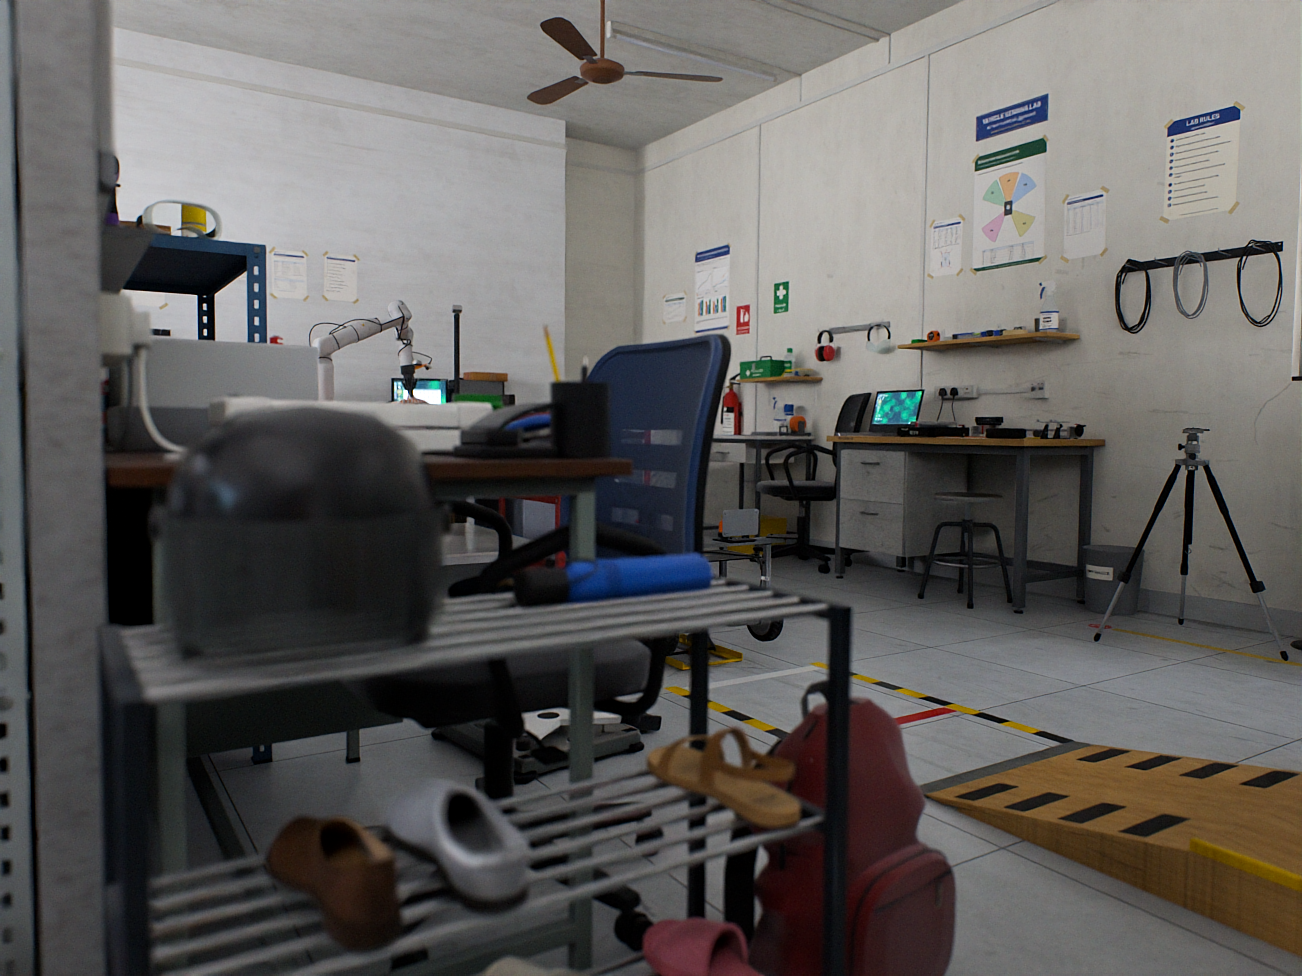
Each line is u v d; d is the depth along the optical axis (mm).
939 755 2302
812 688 1330
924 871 1227
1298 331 3707
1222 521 3921
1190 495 3549
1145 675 3080
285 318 5965
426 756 2260
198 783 1748
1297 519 3686
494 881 832
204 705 1680
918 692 2852
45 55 873
